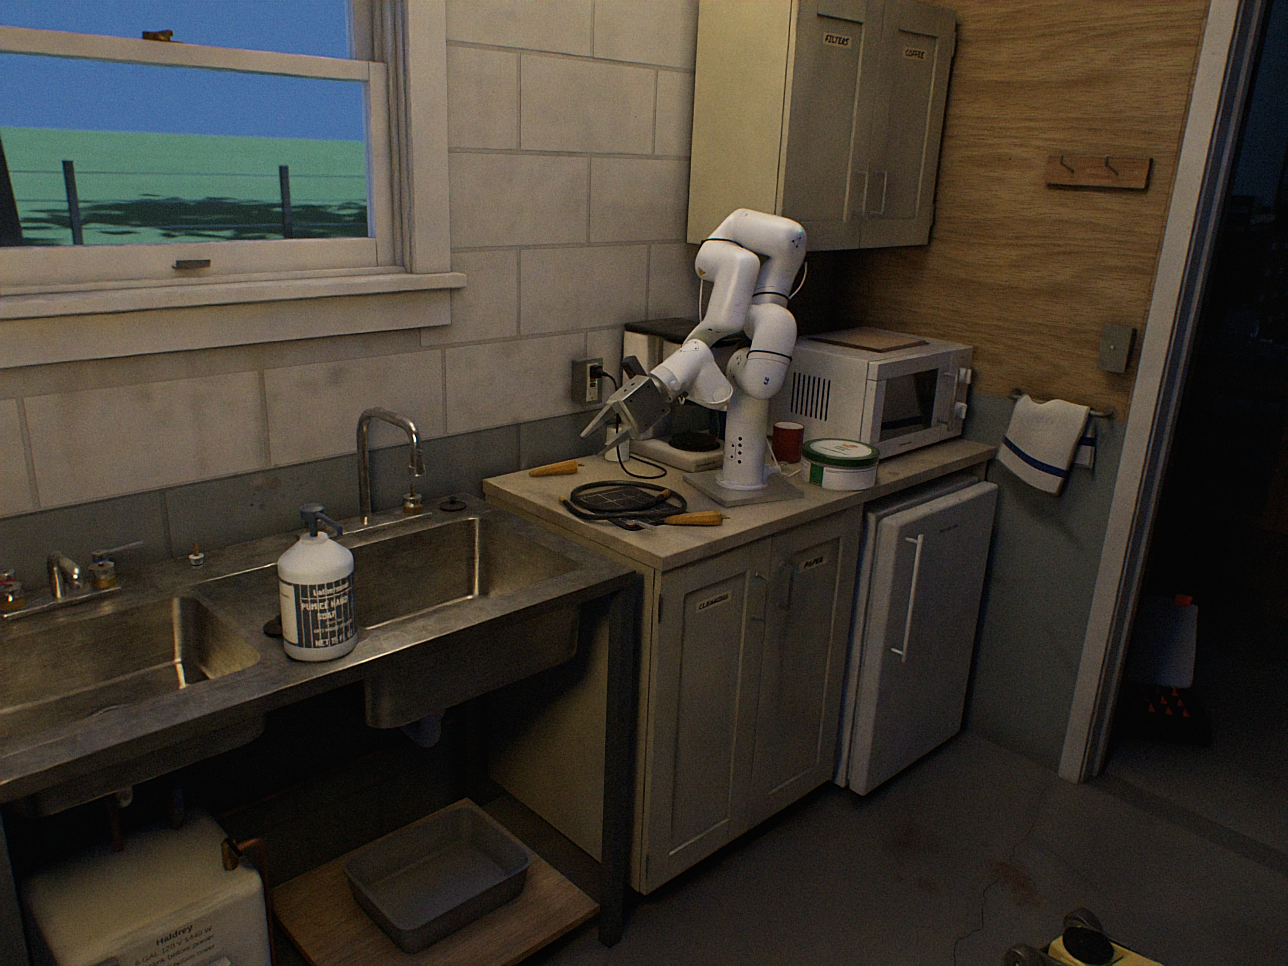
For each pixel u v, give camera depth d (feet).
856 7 7.709
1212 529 13.190
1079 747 9.175
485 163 7.032
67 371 5.555
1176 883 8.036
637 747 6.958
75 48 5.289
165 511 6.124
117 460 5.852
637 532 6.743
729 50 7.777
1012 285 8.860
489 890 6.863
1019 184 8.644
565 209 7.611
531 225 7.434
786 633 7.675
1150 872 8.150
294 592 4.914
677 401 8.218
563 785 7.727
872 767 8.704
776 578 7.347
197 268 5.997
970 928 7.473
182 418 6.047
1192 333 8.119
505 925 6.873
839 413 8.436
